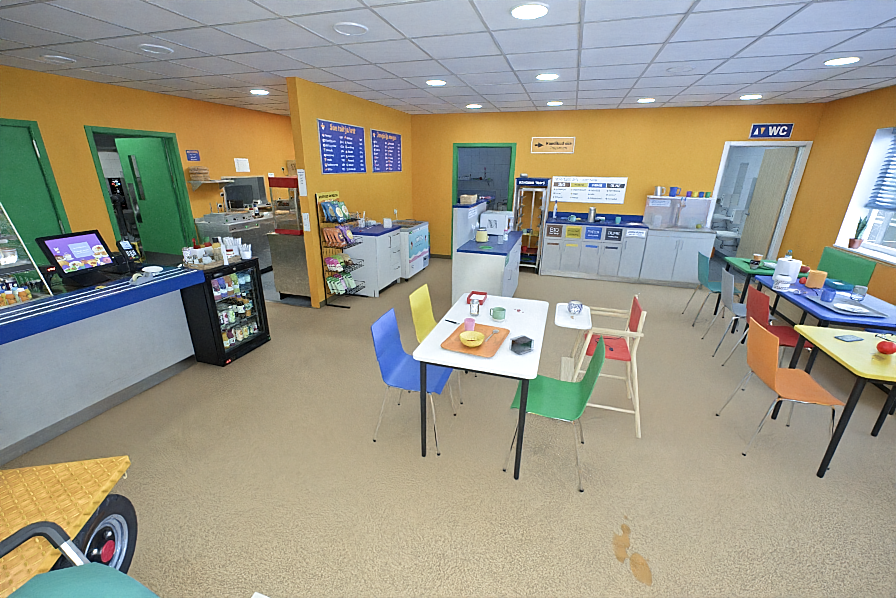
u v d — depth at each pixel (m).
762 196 6.255
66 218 4.259
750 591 1.674
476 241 4.564
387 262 5.431
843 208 4.595
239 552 1.814
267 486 2.186
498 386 3.207
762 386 3.255
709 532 1.943
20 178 3.883
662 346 3.963
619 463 2.389
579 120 6.110
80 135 4.304
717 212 8.424
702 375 3.417
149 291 2.731
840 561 1.807
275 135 7.097
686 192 5.977
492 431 2.662
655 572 1.747
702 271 4.428
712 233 5.514
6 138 3.755
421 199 7.336
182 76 4.080
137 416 2.773
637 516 2.027
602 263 6.126
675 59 3.213
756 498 2.147
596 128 6.074
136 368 3.006
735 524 1.988
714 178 5.808
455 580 1.703
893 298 3.678
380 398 3.022
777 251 5.848
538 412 2.135
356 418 2.781
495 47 2.949
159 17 2.421
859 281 4.120
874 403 3.037
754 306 3.178
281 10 2.286
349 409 2.882
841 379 3.379
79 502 1.487
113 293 2.542
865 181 4.394
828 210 4.855
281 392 3.085
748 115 5.450
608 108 5.922
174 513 2.011
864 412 2.922
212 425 2.688
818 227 5.008
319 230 4.660
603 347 2.107
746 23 2.400
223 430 2.639
